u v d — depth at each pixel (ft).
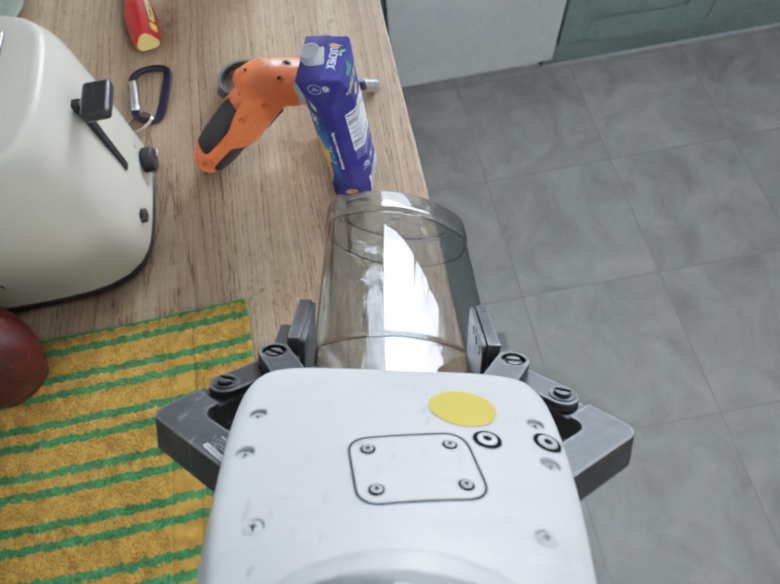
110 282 1.764
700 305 4.700
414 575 0.377
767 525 3.966
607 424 0.697
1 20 1.511
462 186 5.366
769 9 5.773
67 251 1.579
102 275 1.721
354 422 0.588
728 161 5.295
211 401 0.718
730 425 4.272
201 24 2.340
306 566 0.396
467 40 5.146
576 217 5.139
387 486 0.502
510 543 0.456
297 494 0.497
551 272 4.918
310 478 0.514
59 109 1.445
